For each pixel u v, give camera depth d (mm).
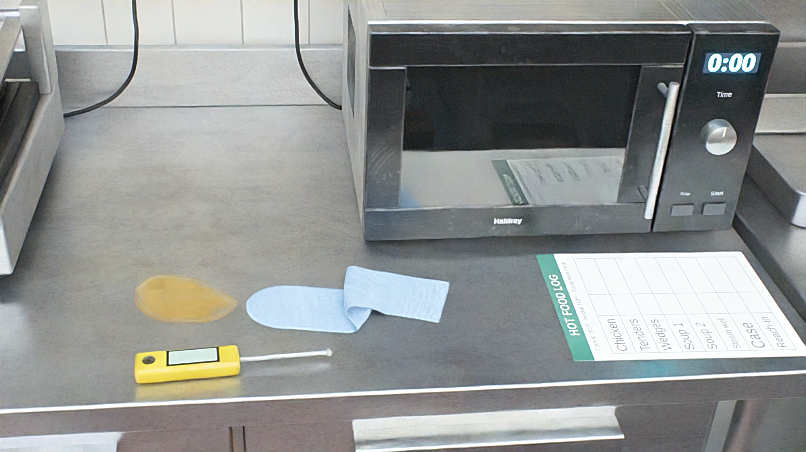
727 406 2123
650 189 1250
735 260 1316
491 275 1262
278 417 1066
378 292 1202
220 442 1090
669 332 1177
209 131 1565
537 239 1339
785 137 1634
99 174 1434
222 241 1300
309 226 1341
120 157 1480
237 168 1468
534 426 1122
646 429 1161
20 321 1140
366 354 1118
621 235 1357
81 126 1559
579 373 1106
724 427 2068
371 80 1170
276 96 1646
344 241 1313
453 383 1083
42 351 1097
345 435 1108
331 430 1101
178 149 1509
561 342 1152
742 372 1121
